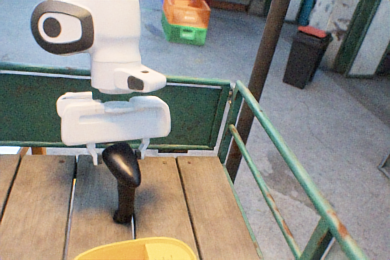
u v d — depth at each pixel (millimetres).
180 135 925
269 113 2594
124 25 557
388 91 3504
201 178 875
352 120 2761
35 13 547
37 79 757
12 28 3067
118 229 694
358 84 3515
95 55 575
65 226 677
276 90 2990
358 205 1865
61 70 751
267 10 5348
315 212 1752
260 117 725
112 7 544
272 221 1642
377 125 2769
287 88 3074
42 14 538
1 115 786
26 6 3651
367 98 3231
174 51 3334
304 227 1647
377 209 1866
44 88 772
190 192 824
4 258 597
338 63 3676
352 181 2045
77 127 599
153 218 736
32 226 662
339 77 3589
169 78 817
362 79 3673
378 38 3444
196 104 881
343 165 2174
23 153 991
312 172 2046
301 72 3036
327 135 2470
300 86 3099
